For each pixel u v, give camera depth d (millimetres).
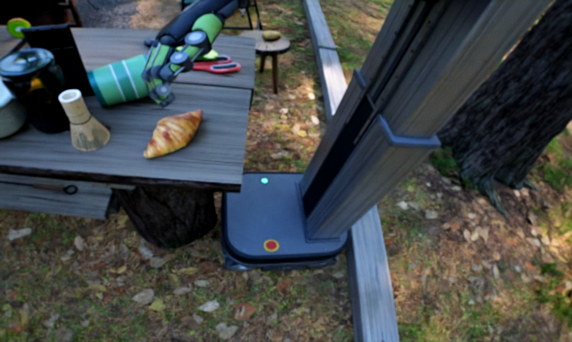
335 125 760
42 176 425
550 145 2129
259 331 957
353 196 686
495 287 1200
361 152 614
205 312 969
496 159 1468
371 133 572
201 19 275
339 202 725
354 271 1099
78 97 363
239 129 519
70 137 445
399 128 486
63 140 438
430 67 397
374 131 560
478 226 1419
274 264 976
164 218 858
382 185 646
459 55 346
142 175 425
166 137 439
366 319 961
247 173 1101
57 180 850
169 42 272
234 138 503
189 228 1021
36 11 1583
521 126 1303
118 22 2177
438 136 1749
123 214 1148
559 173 1892
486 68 367
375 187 651
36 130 441
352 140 657
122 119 489
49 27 370
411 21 430
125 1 2497
